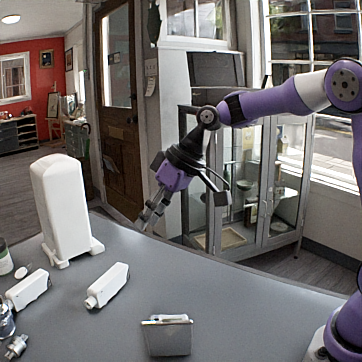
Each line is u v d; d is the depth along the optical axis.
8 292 0.498
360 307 0.291
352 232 1.812
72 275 0.646
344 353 0.293
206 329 0.490
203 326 0.498
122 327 0.496
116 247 0.772
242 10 2.129
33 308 0.524
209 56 1.706
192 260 0.709
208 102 1.503
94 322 0.504
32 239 0.800
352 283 1.712
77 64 5.874
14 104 6.038
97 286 0.543
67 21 5.025
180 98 1.997
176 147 0.477
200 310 0.540
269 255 2.168
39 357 0.402
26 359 0.391
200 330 0.488
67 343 0.445
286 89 0.346
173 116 2.003
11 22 3.820
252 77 2.243
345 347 0.298
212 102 1.511
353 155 0.293
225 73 1.745
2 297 0.452
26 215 2.927
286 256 2.134
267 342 0.445
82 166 3.146
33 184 0.672
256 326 0.486
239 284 0.611
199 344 0.455
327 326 0.346
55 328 0.478
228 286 0.607
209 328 0.492
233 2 2.148
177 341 0.397
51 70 6.361
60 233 0.656
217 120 0.448
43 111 6.542
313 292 0.556
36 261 0.693
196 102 1.635
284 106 0.364
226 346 0.447
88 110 3.095
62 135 6.386
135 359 0.423
